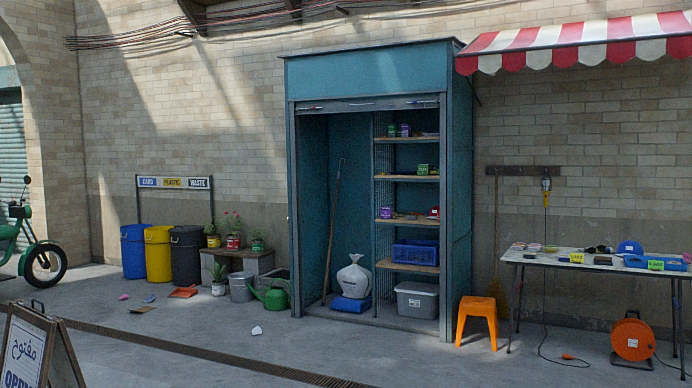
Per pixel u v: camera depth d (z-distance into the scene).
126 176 6.556
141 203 6.477
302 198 4.728
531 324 4.359
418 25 4.609
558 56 3.337
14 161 7.616
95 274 6.377
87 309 4.995
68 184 6.697
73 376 2.311
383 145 4.847
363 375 3.462
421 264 4.355
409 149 4.731
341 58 4.175
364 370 3.538
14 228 5.387
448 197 3.879
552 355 3.725
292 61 4.387
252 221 5.691
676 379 3.319
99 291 5.616
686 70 3.726
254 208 5.661
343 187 5.088
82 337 4.257
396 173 4.463
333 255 5.218
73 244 6.785
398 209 4.840
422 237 4.756
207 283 5.689
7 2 5.951
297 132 4.519
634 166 3.937
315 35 5.101
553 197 4.227
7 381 2.372
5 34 6.116
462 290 4.291
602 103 3.996
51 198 6.495
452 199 3.882
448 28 4.489
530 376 3.401
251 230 5.710
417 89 3.906
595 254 3.734
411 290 4.432
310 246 4.884
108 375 3.531
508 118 4.330
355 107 4.188
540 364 3.579
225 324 4.502
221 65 5.679
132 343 4.106
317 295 5.033
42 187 6.412
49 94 6.433
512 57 3.466
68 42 6.640
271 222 5.573
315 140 4.911
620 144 3.966
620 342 3.548
